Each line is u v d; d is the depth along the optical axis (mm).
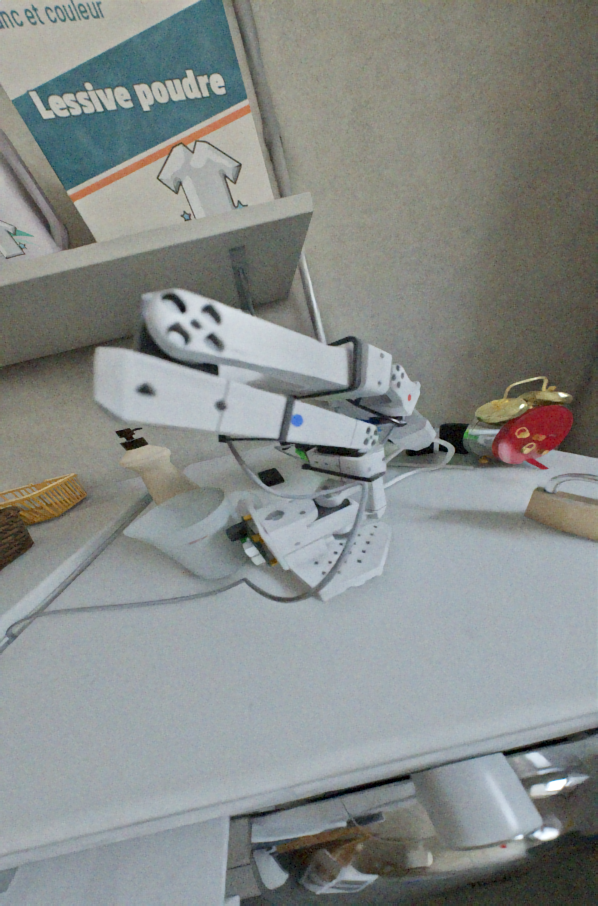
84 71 202
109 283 276
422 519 191
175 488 311
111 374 51
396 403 159
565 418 209
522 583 125
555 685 87
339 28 305
